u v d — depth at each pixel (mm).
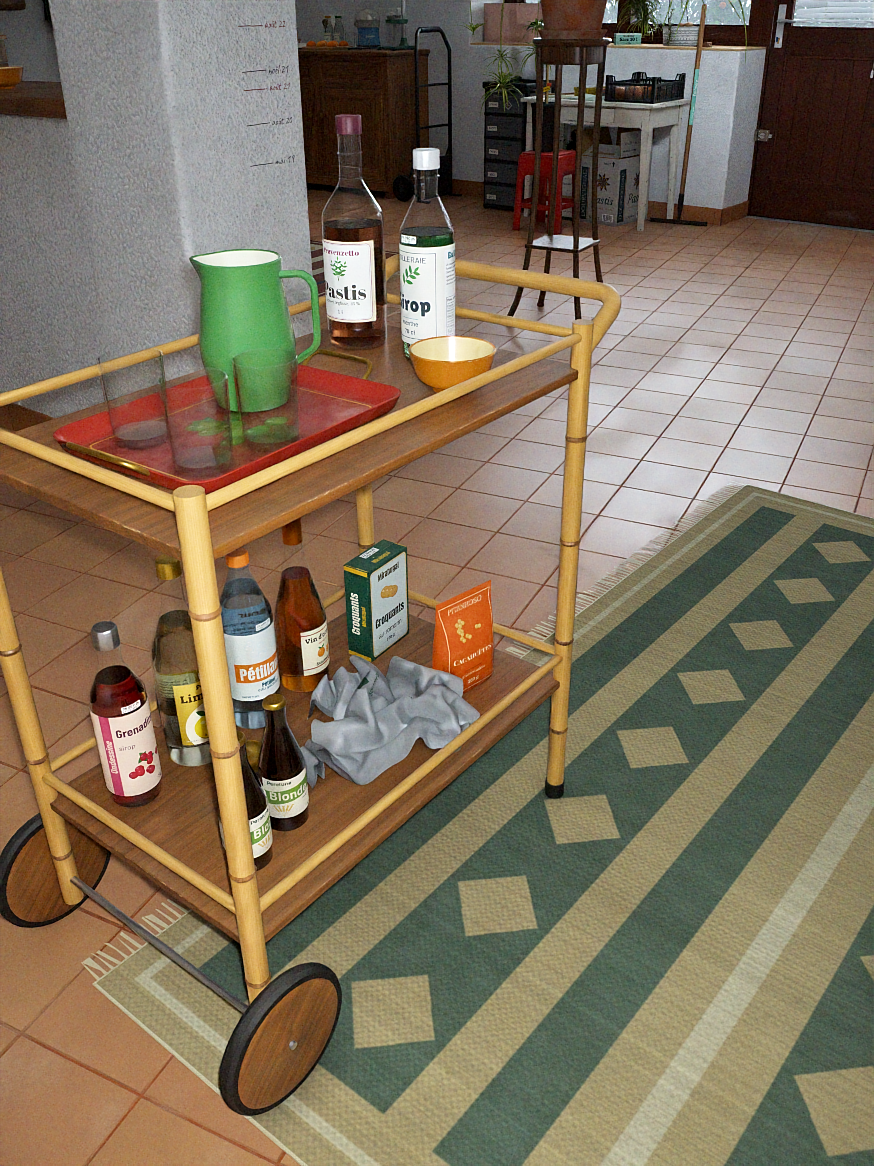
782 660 2071
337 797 1378
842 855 1598
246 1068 1156
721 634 2158
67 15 2246
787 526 2592
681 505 2711
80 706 1964
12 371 3113
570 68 6212
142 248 2404
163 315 2455
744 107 5821
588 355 1353
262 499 1017
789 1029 1328
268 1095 1212
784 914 1497
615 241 5644
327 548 2518
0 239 2870
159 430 1175
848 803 1702
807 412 3307
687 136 5865
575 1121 1222
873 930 1468
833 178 5888
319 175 7201
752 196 6204
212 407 1239
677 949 1445
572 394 1381
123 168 2333
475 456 3012
